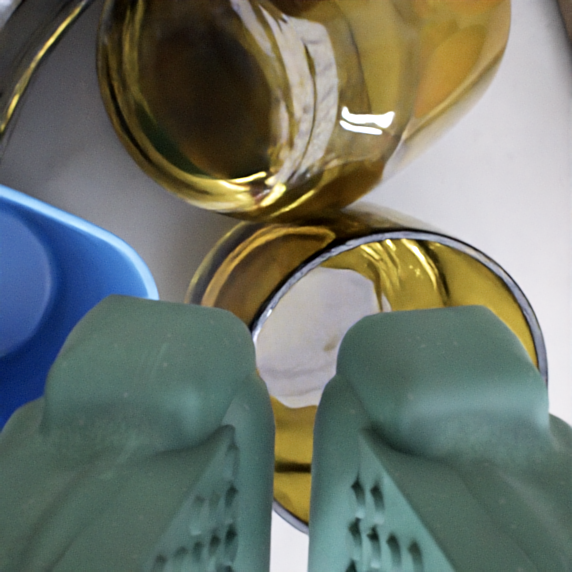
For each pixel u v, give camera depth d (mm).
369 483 104
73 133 348
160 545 90
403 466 100
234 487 107
